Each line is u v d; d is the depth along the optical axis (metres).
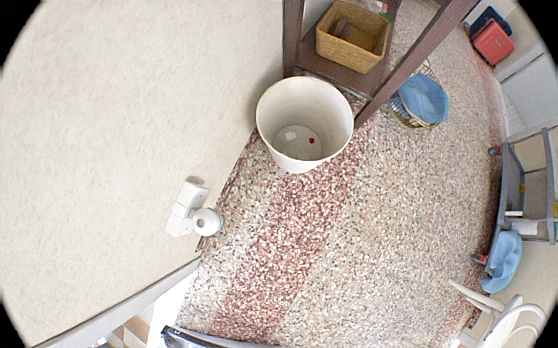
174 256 0.431
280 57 0.491
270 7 0.270
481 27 0.562
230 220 0.671
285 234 0.665
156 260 0.340
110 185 0.165
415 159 0.693
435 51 0.783
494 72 0.780
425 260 0.643
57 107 0.063
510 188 0.509
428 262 0.641
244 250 0.659
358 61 0.454
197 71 0.225
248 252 0.658
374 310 0.623
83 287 0.130
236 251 0.659
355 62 0.462
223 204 0.669
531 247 0.306
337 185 0.683
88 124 0.106
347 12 0.475
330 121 0.552
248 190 0.683
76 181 0.111
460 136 0.709
